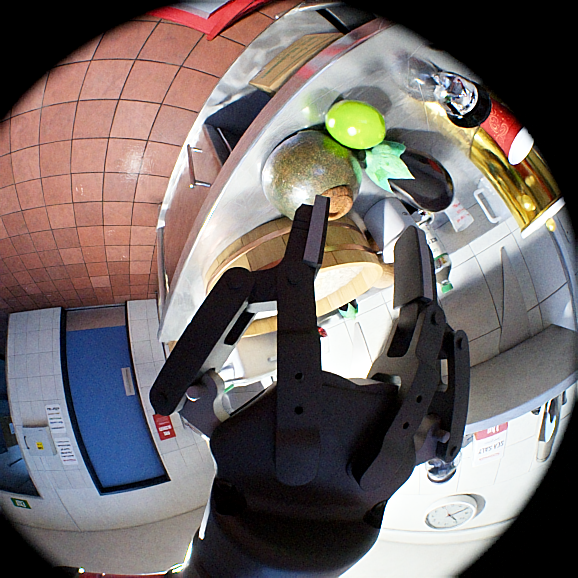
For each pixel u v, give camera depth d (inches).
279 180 6.03
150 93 10.52
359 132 3.46
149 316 75.71
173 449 59.21
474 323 12.93
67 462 28.92
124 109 11.04
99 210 28.29
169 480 51.29
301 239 2.55
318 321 33.01
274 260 9.88
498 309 9.67
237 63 7.28
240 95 12.71
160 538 27.09
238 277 2.26
